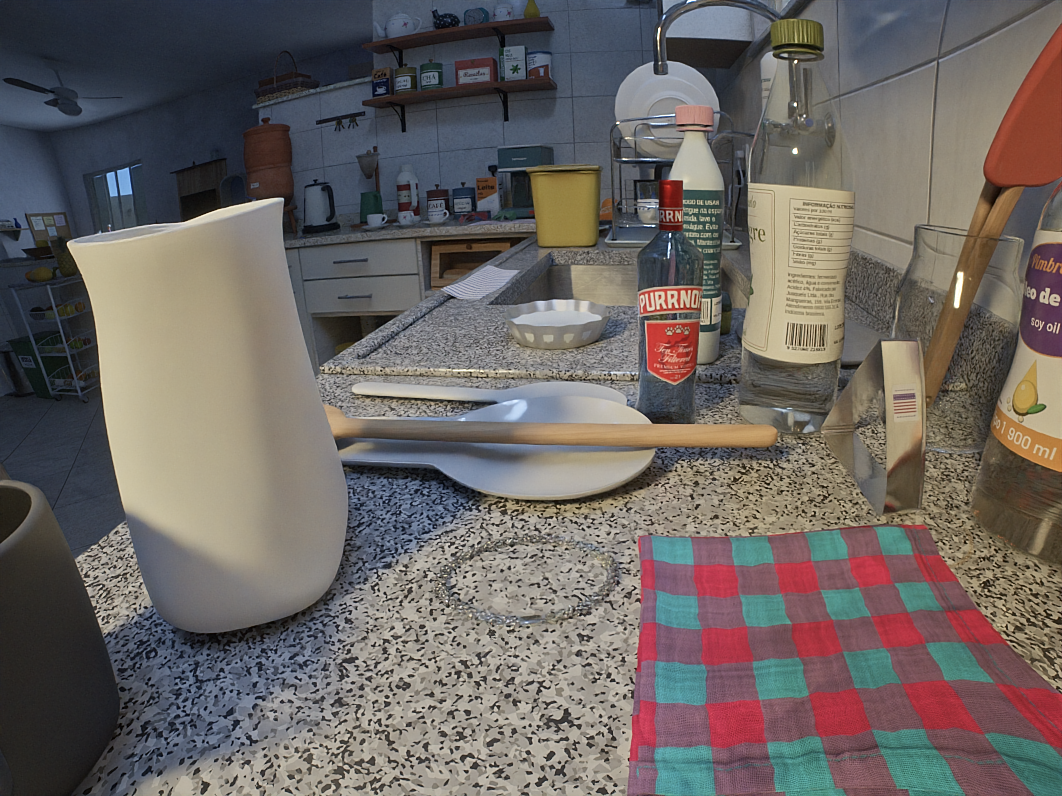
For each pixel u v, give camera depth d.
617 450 0.309
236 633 0.189
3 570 0.103
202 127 6.036
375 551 0.246
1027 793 0.114
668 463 0.313
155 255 0.135
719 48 1.347
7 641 0.103
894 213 0.558
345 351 0.520
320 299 2.136
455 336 0.577
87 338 3.008
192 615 0.170
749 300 0.335
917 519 0.236
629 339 0.541
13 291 2.709
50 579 0.116
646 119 1.078
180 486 0.161
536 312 0.592
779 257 0.299
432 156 2.315
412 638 0.195
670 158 1.171
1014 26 0.329
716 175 0.408
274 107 2.332
